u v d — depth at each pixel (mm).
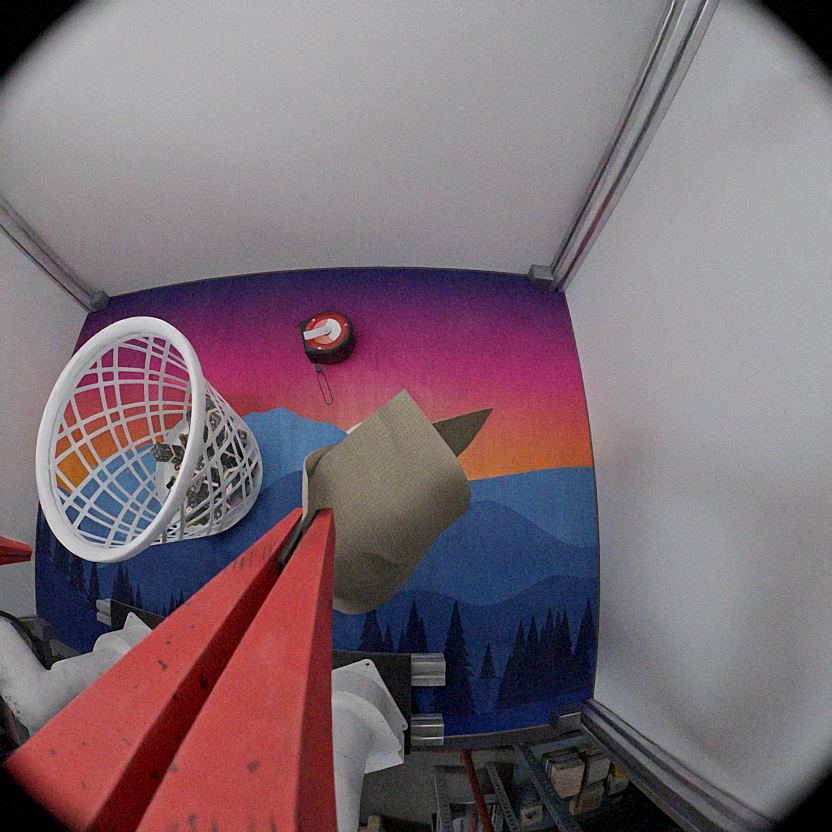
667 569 333
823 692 83
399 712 380
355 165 430
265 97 299
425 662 416
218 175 408
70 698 178
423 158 421
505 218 529
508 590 486
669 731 237
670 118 251
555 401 583
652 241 358
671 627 301
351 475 125
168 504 252
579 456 554
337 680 362
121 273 573
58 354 541
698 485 301
